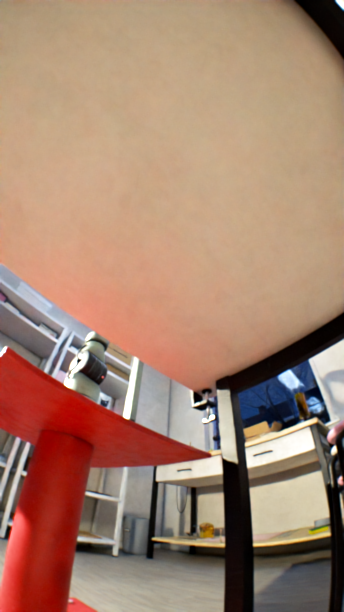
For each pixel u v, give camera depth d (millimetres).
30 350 2024
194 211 279
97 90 187
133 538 1293
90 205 278
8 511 827
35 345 1963
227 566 201
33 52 143
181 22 132
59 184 259
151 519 1372
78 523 319
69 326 2590
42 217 288
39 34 127
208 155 234
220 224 288
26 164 239
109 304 382
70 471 375
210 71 171
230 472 334
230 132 215
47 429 432
